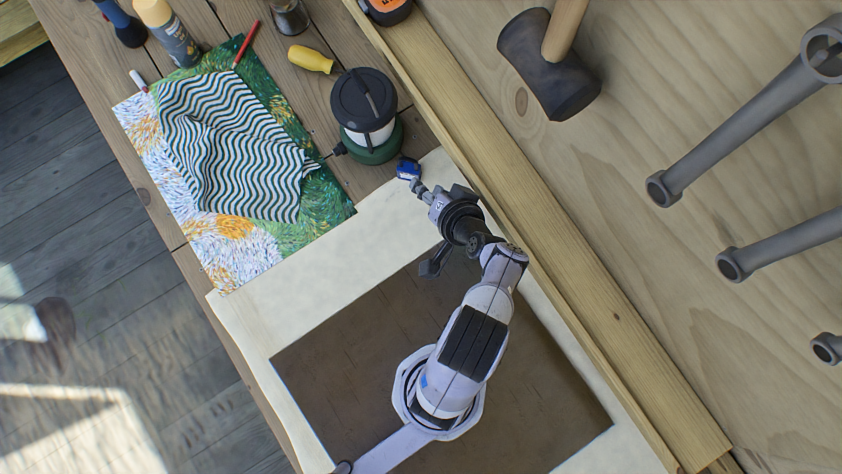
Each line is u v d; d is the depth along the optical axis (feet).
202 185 3.680
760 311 2.082
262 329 3.640
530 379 3.506
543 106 2.094
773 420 2.454
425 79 3.395
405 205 3.784
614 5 1.843
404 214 3.772
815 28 1.122
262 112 3.899
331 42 4.017
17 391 6.461
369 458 3.153
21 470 6.298
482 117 3.345
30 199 6.889
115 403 6.424
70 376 6.486
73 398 6.439
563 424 3.454
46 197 6.892
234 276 3.695
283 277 3.702
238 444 6.325
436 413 2.546
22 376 6.492
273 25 4.047
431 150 3.856
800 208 1.619
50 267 6.728
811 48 1.168
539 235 3.208
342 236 3.748
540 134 2.944
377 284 3.630
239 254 3.722
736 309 2.219
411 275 3.637
